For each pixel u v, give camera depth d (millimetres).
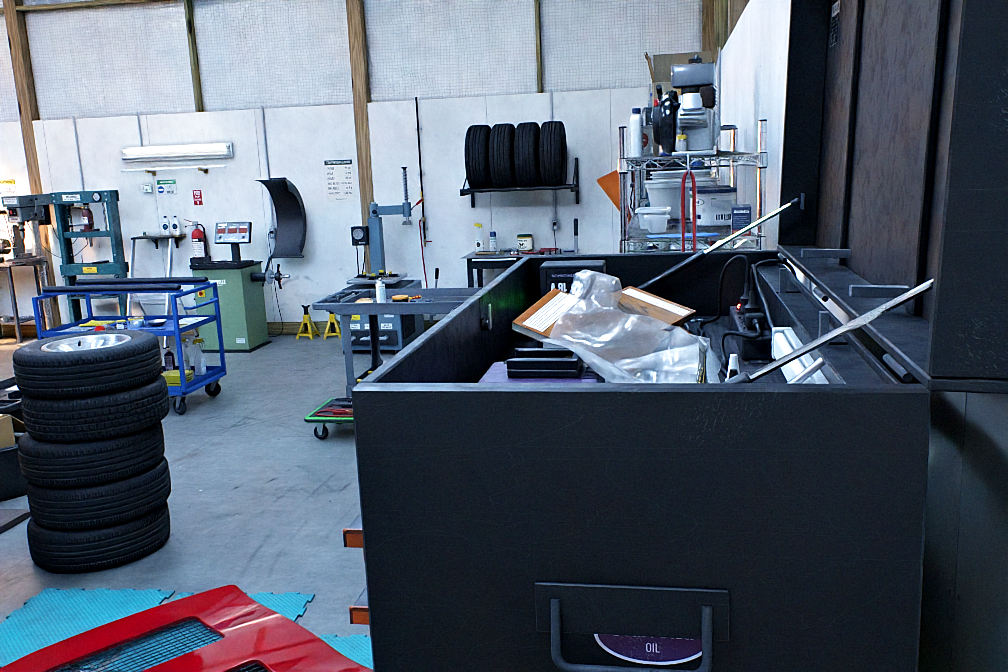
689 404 803
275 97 9416
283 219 9503
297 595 3853
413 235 9336
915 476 781
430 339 1085
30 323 10321
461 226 9230
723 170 5470
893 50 1204
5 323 9804
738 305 1688
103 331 4527
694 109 2924
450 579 878
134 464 4216
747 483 808
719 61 5683
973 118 717
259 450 5866
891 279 1179
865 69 1372
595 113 8774
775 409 790
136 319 7155
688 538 828
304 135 9320
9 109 9972
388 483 869
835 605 817
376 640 906
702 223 3284
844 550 805
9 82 9901
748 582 827
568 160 8910
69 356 4003
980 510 989
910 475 782
